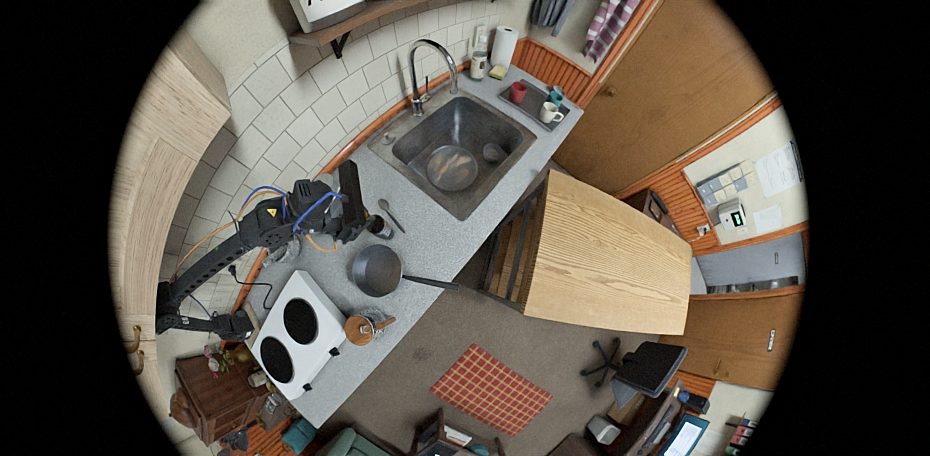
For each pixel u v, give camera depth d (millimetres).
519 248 822
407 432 1217
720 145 397
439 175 854
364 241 618
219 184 265
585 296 550
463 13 468
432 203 654
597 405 1317
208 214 263
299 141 442
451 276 614
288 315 473
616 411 1204
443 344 1406
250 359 503
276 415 513
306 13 128
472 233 643
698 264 1708
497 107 756
